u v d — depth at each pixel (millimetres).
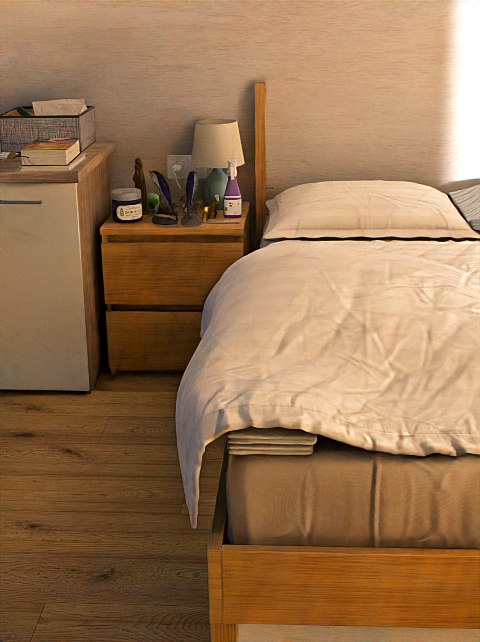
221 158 3386
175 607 2183
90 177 3278
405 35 3411
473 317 2068
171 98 3532
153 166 3622
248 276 2181
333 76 3473
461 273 2284
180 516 2554
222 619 1800
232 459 1741
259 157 3519
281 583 1764
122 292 3344
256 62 3471
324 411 1733
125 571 2318
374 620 1780
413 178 3583
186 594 2229
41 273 3151
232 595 1778
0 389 3345
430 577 1742
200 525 2511
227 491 1734
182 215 3429
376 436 1720
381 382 1887
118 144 3601
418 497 1688
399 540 1749
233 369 1875
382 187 3273
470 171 3562
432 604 1761
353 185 3298
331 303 2039
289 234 3079
